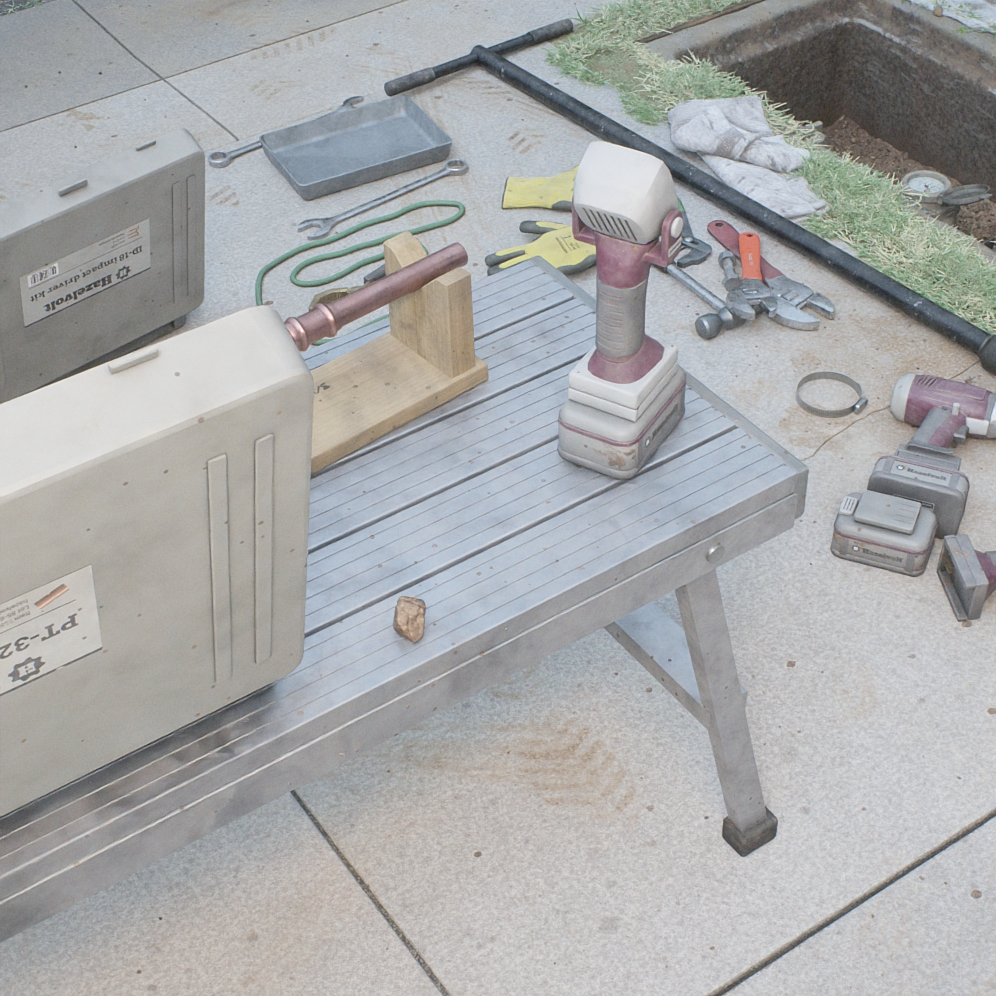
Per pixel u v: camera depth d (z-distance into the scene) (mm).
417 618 1328
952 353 2403
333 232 2669
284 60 3105
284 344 971
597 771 1872
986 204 3175
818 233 2627
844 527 2075
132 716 1131
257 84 3036
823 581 2078
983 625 2018
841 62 3324
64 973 1702
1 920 1198
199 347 957
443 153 2802
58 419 918
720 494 1448
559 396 1550
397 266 1529
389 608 1358
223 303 2537
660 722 1921
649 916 1733
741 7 3204
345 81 3026
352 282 2568
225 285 2571
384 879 1774
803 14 3221
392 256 1527
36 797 1136
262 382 953
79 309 2252
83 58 3151
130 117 2965
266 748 1263
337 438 1487
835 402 2330
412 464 1486
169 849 1260
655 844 1798
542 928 1726
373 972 1693
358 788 1863
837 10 3266
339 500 1454
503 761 1885
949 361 2390
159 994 1681
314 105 2963
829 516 2163
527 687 1964
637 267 1366
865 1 3264
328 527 1431
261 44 3162
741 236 2592
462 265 1531
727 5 3170
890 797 1836
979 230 3144
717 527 1441
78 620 1011
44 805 1223
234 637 1132
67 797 1227
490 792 1854
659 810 1831
